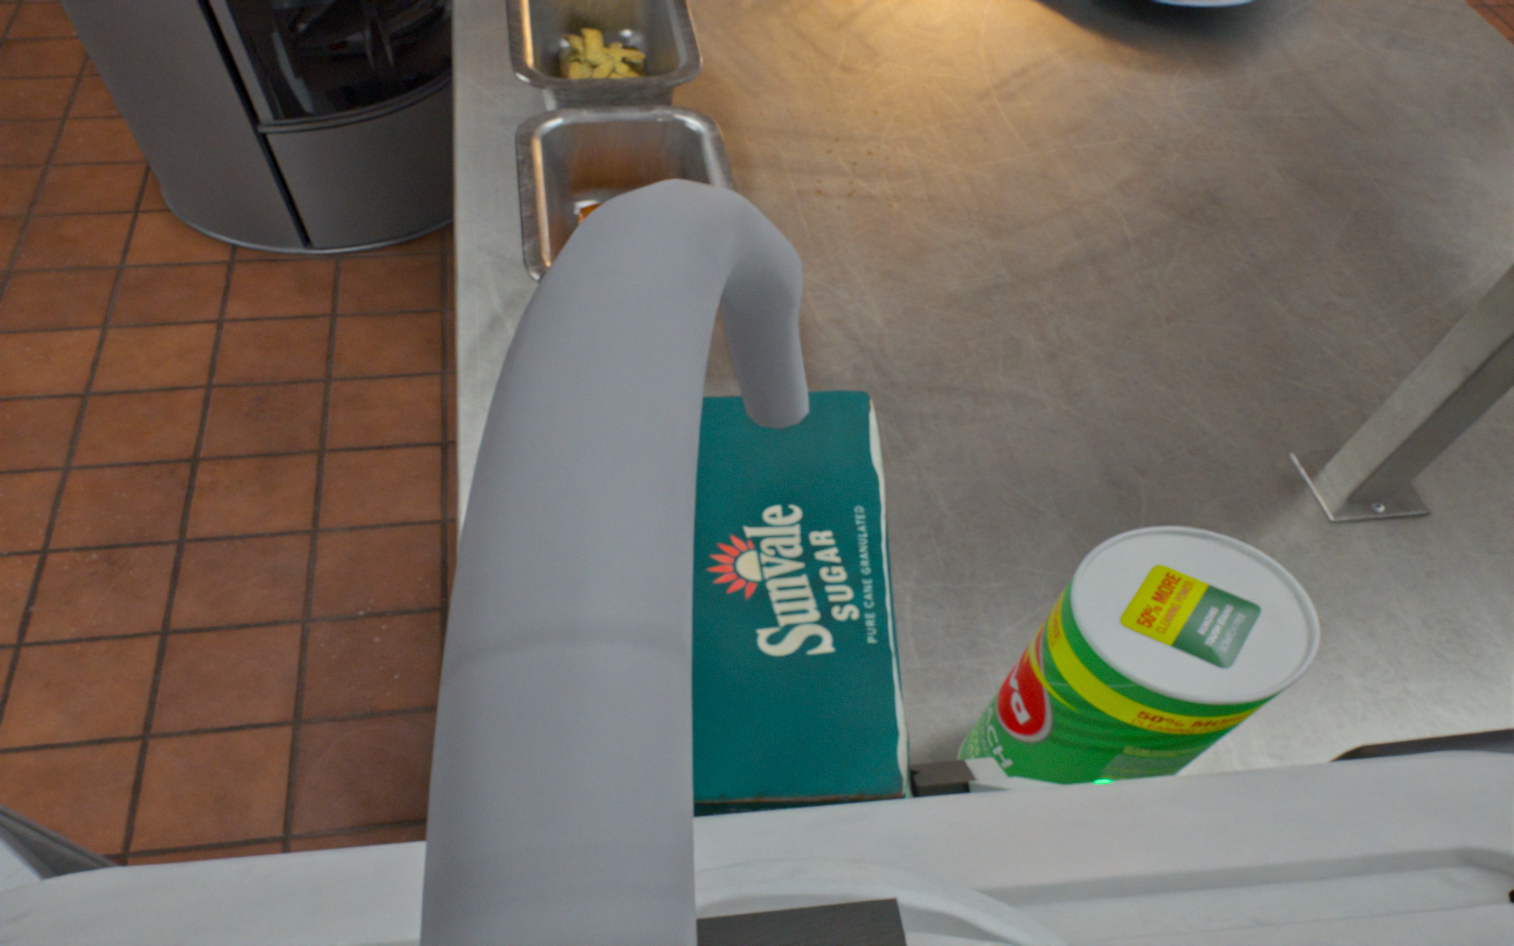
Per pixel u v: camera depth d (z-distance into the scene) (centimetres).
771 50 83.1
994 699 42.5
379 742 136.8
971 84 81.6
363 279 189.2
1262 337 65.9
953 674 50.5
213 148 173.4
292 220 186.1
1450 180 77.1
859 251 69.0
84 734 135.4
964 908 10.0
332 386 173.4
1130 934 11.5
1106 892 12.6
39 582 148.5
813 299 66.0
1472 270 70.9
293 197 181.5
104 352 175.4
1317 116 81.3
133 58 161.3
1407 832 13.1
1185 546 34.9
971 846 13.9
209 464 162.5
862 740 17.8
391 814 131.2
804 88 80.1
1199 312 67.0
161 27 154.6
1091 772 37.7
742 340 7.1
